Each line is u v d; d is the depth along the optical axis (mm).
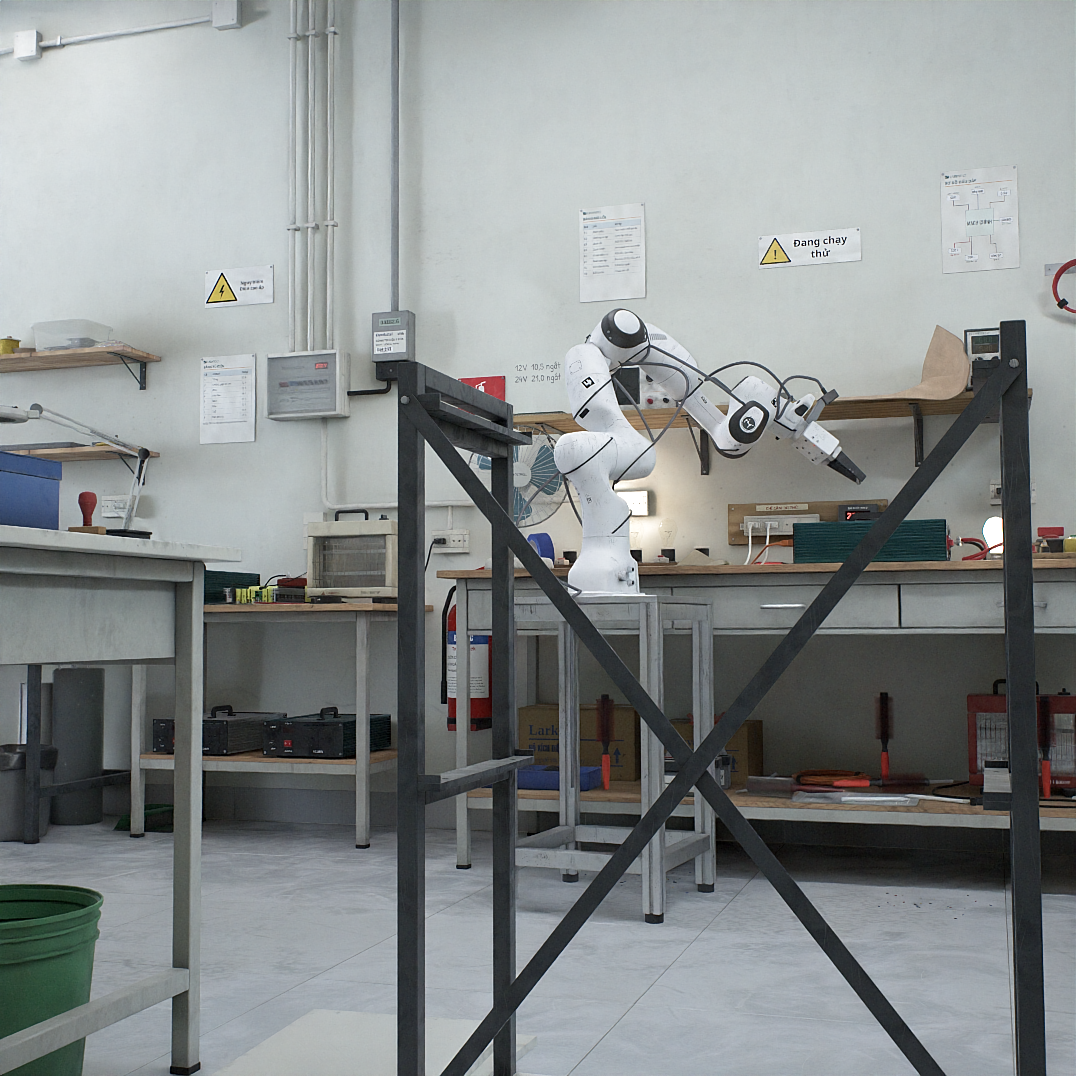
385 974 2551
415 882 1375
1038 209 3931
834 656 4036
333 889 3379
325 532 4209
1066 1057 2042
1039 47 3955
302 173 4666
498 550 1663
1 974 1772
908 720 3962
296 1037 1824
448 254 4484
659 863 2971
